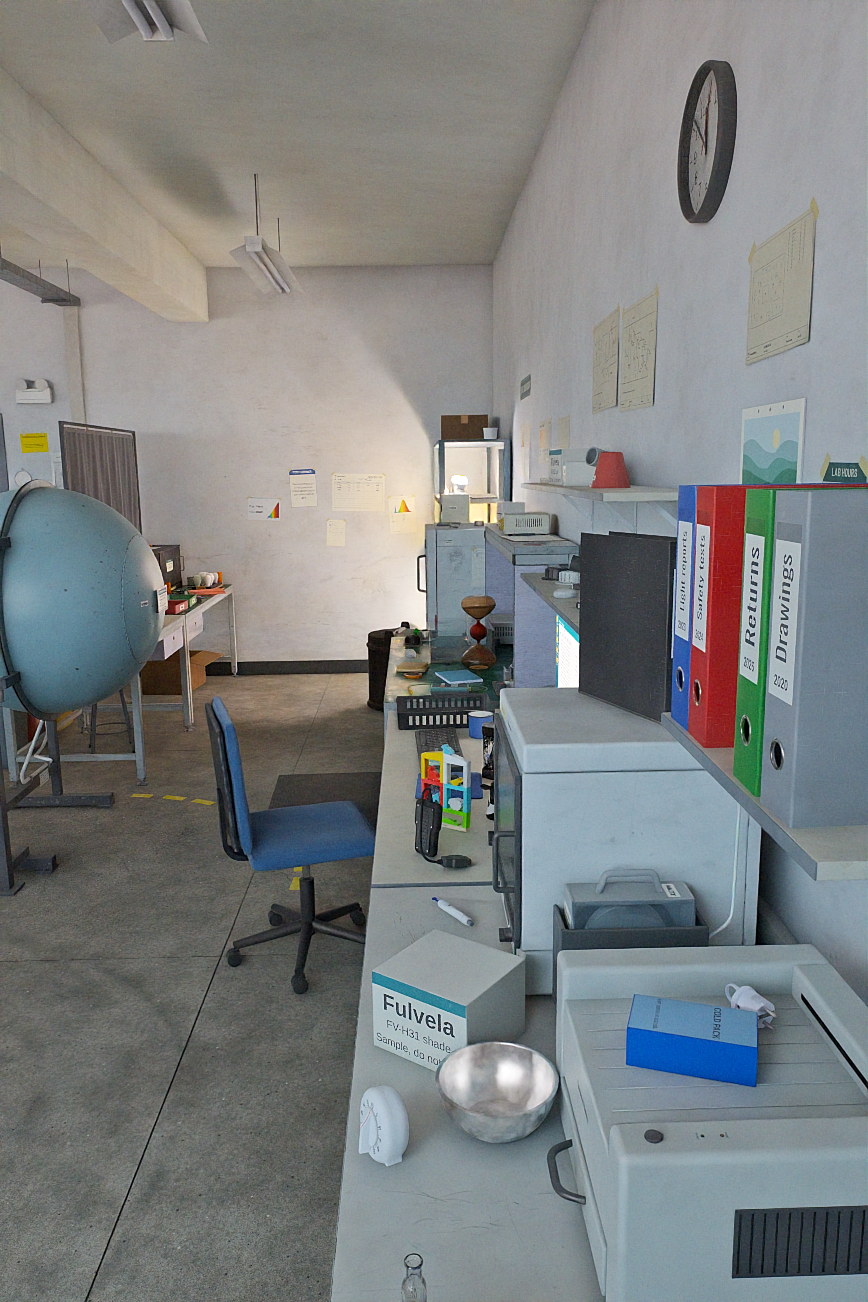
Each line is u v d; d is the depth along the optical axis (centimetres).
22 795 436.9
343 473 767.6
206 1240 210.2
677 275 231.6
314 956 332.7
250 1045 281.5
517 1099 138.7
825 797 91.7
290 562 779.7
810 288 154.4
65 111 416.7
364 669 796.4
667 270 240.5
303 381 753.9
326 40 351.2
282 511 772.0
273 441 761.7
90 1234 212.3
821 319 151.1
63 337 743.1
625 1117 107.0
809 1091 111.1
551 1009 162.9
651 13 251.7
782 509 92.1
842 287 143.6
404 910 200.2
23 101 390.2
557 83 393.2
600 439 329.3
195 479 765.6
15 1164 234.2
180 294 652.8
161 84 389.1
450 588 528.5
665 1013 118.0
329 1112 251.7
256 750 579.6
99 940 346.1
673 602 162.6
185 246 668.0
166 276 615.9
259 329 745.9
